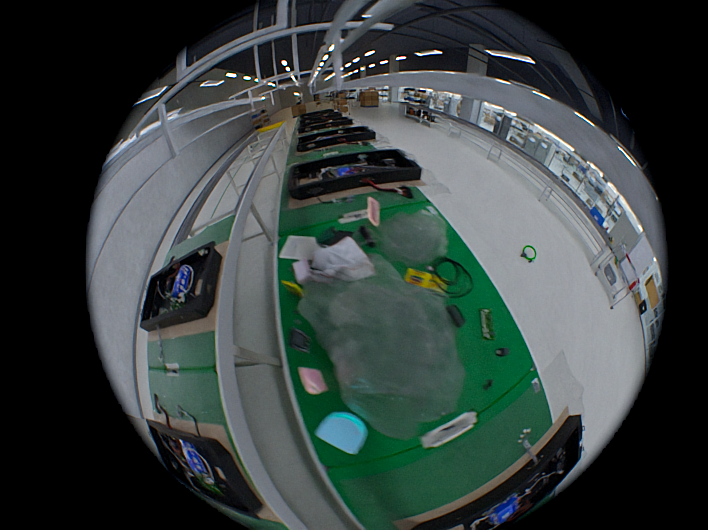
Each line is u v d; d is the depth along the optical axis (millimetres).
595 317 1226
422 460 348
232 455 254
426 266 792
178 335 520
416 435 412
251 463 283
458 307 681
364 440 405
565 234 2219
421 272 752
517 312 1444
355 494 251
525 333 1311
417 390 509
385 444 396
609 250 2156
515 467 220
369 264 786
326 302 695
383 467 337
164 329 511
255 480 209
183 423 237
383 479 303
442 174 2902
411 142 3959
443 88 180
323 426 377
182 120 482
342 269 710
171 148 381
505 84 91
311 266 777
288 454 747
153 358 373
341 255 748
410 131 4730
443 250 847
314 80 1731
